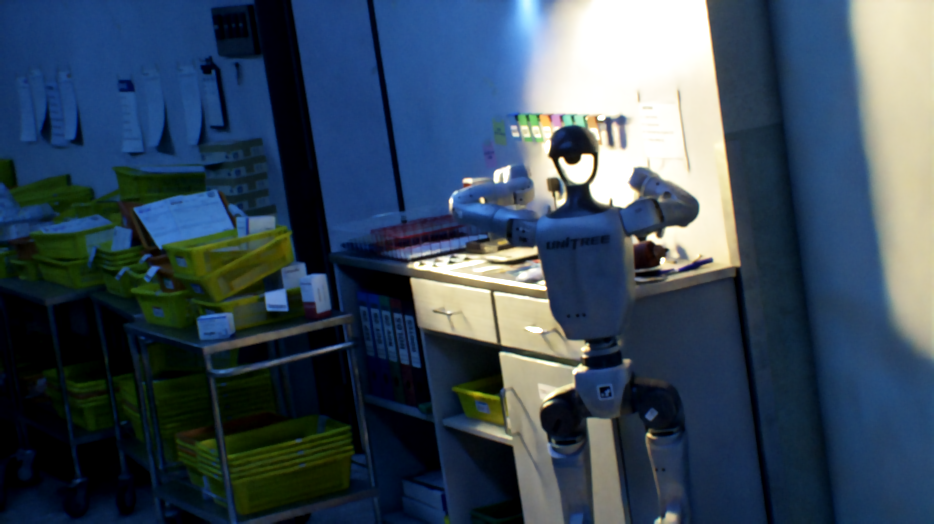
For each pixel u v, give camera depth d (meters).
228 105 8.805
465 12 6.870
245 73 8.581
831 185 5.668
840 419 5.829
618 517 5.741
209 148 8.491
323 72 8.391
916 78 5.289
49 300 8.124
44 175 11.248
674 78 5.887
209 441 7.013
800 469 5.887
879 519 5.761
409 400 6.907
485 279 6.165
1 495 8.510
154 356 7.918
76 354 9.306
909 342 5.506
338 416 8.545
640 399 5.462
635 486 5.716
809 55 5.646
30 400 9.052
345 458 6.904
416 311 6.611
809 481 5.901
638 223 5.394
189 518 7.959
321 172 8.409
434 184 7.294
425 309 6.552
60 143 10.859
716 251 5.866
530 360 6.010
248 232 6.841
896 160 5.415
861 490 5.806
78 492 8.198
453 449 6.697
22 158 11.540
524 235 5.463
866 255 5.593
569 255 5.404
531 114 6.519
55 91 10.800
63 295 8.146
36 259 8.588
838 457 5.870
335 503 6.839
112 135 10.165
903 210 5.427
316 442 6.853
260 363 6.631
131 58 9.727
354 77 8.445
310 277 6.801
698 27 5.740
